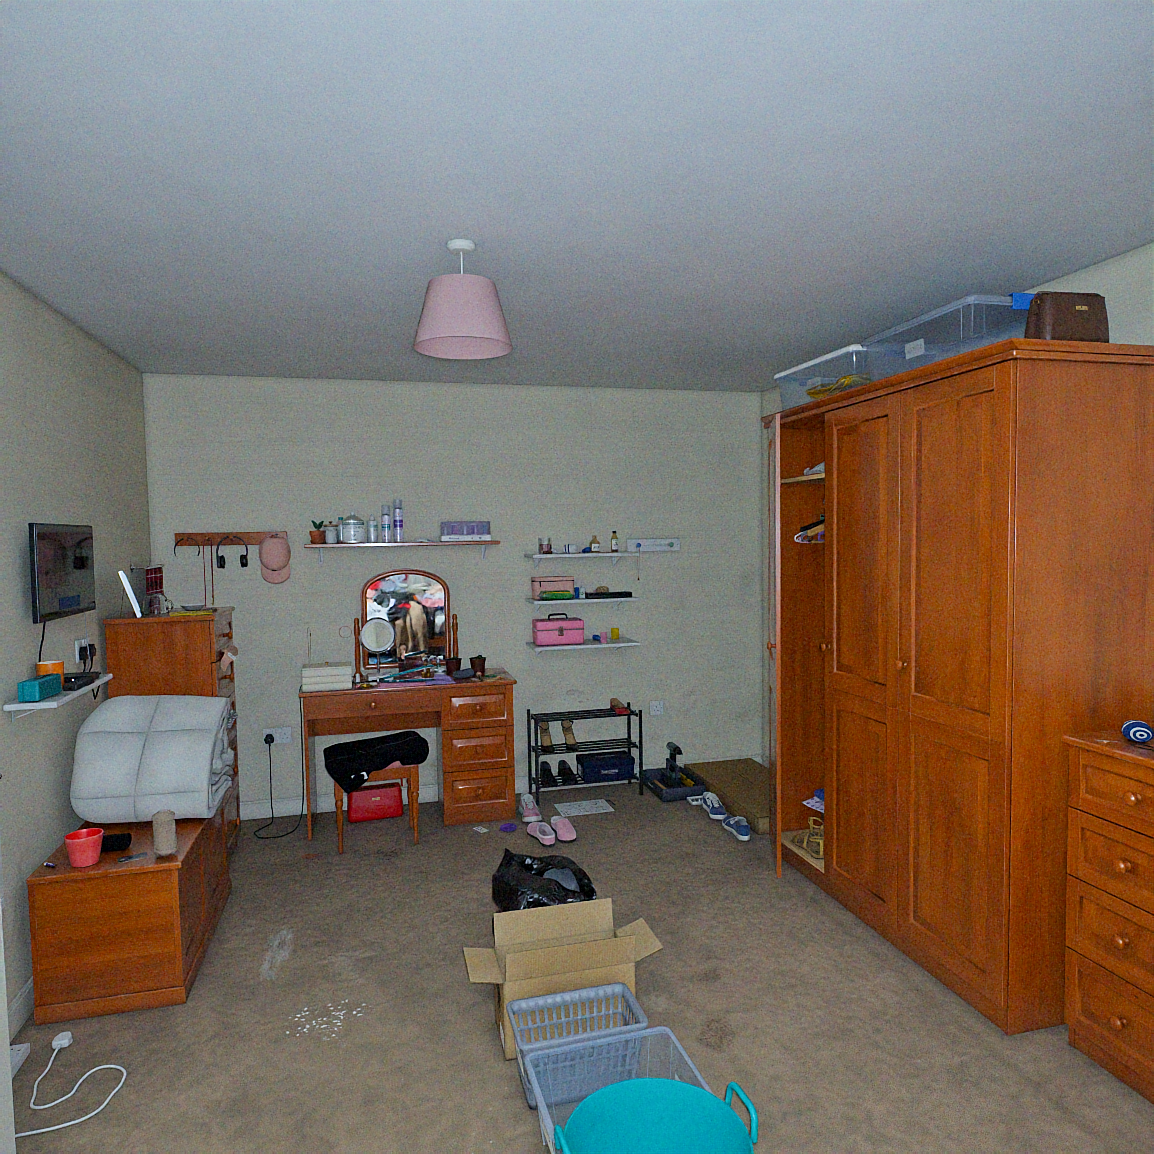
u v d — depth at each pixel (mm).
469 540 4418
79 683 2736
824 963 2806
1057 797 2386
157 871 2589
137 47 1427
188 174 1922
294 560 4369
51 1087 2231
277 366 4036
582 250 2475
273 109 1639
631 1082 1778
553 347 3731
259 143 1778
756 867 3624
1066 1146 1956
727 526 4996
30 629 2705
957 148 1856
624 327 3395
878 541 2897
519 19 1368
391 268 2610
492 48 1448
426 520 4534
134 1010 2586
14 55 1445
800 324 3395
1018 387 2277
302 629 4398
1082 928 2271
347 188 2012
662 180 1997
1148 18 1394
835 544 3176
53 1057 2346
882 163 1925
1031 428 2295
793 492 3709
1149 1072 2076
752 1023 2469
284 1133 2042
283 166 1889
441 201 2099
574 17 1365
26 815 2631
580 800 4587
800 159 1897
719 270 2684
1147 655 2443
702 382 4647
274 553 4235
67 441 3088
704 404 4916
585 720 4830
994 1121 2042
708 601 4990
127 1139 2031
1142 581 2424
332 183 1983
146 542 4116
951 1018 2477
